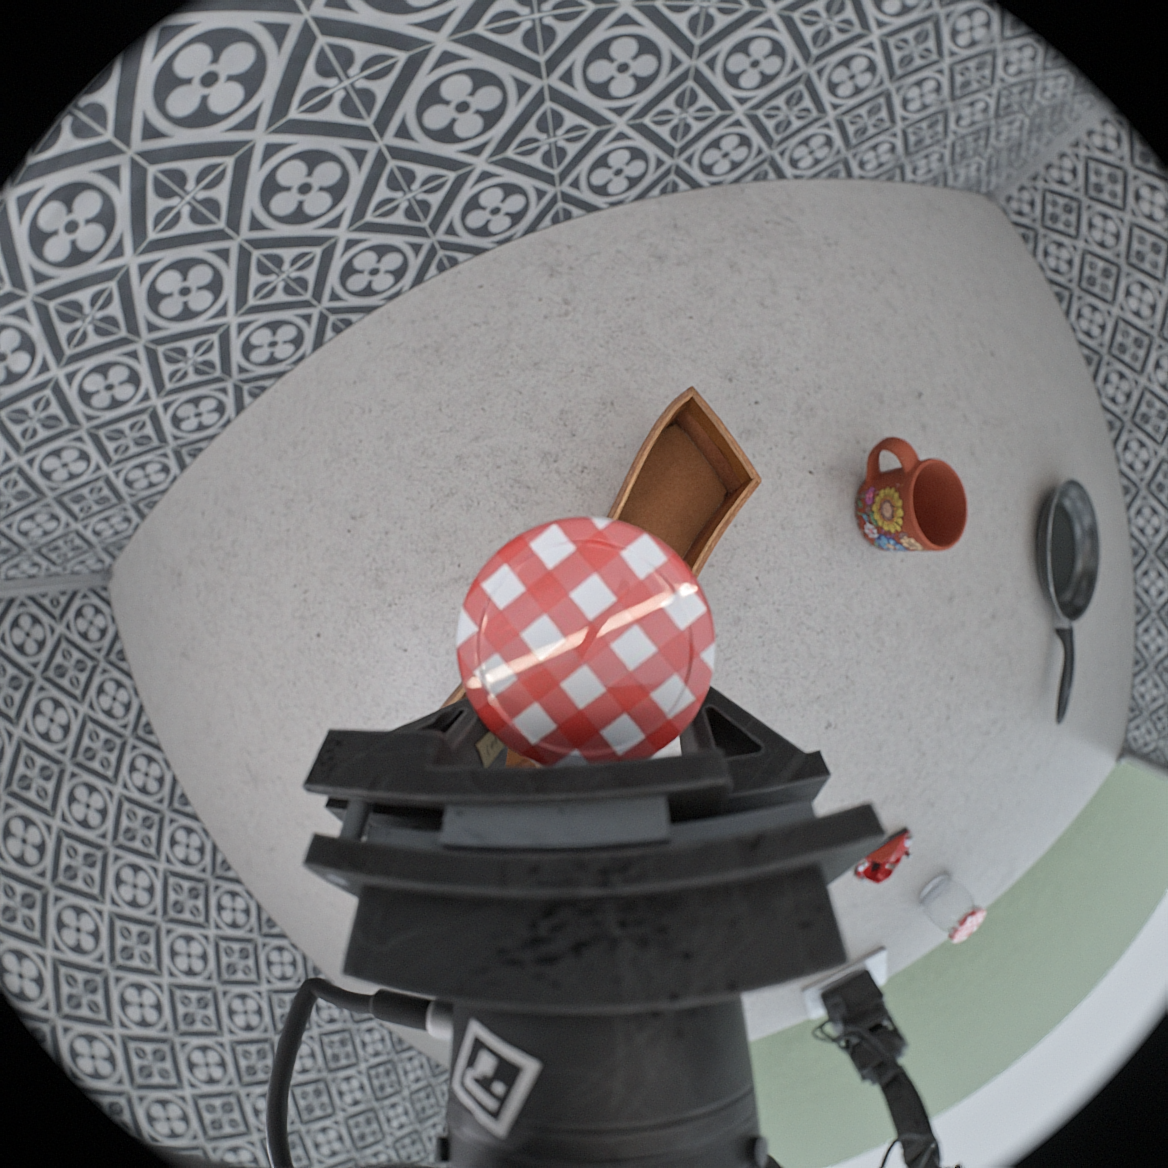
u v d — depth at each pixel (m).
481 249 0.312
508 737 0.097
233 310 0.211
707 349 0.326
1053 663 0.345
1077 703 0.350
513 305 0.325
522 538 0.097
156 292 0.136
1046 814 0.369
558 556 0.097
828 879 0.059
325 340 0.325
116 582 0.362
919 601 0.343
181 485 0.346
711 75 0.147
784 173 0.286
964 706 0.352
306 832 0.383
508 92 0.142
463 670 0.098
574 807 0.063
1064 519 0.321
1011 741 0.356
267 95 0.064
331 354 0.331
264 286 0.212
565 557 0.097
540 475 0.340
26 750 0.145
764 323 0.322
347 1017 0.385
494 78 0.126
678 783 0.062
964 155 0.191
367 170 0.165
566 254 0.319
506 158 0.209
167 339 0.182
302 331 0.292
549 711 0.097
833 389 0.326
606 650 0.097
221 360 0.251
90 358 0.126
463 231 0.277
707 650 0.095
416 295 0.325
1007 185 0.216
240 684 0.366
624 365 0.330
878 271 0.308
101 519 0.275
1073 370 0.299
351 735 0.076
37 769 0.153
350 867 0.051
